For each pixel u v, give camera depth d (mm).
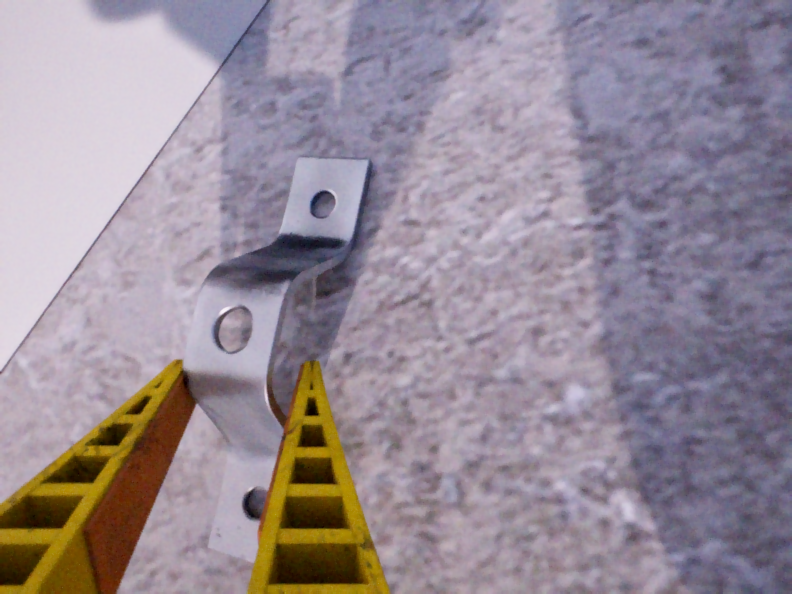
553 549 149
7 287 203
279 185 199
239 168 206
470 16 190
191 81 212
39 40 169
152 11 188
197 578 177
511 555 152
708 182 156
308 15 211
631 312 155
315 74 205
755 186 153
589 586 145
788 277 146
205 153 212
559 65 177
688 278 153
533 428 157
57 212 202
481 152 179
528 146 174
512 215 171
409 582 158
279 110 206
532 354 161
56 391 210
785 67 157
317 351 181
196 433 188
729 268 150
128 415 139
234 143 209
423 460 164
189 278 202
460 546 156
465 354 167
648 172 162
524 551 151
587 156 168
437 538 158
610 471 149
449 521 158
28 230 197
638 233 159
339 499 116
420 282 176
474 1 191
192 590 177
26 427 211
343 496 116
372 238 184
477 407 163
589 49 175
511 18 185
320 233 186
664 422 147
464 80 186
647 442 148
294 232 189
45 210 198
